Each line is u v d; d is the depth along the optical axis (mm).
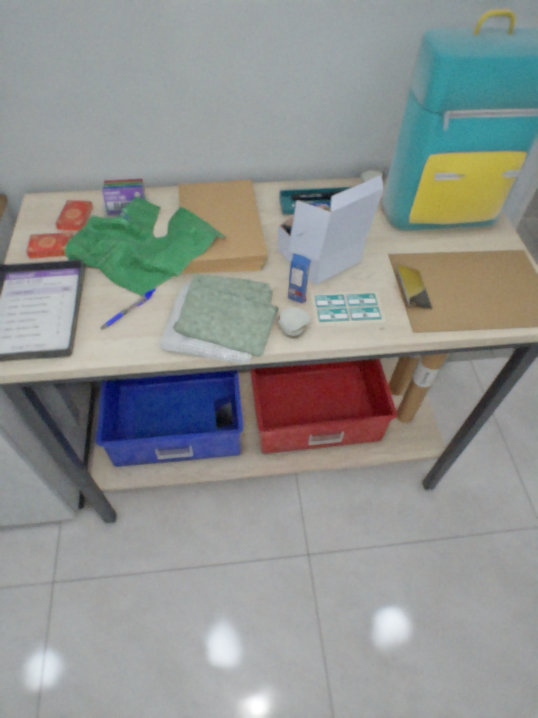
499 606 1510
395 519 1662
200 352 912
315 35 997
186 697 1353
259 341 911
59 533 1605
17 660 1392
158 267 1017
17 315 963
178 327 904
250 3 938
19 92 1018
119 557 1566
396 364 1630
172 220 1107
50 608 1474
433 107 924
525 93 912
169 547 1589
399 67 1068
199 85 1051
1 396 1110
